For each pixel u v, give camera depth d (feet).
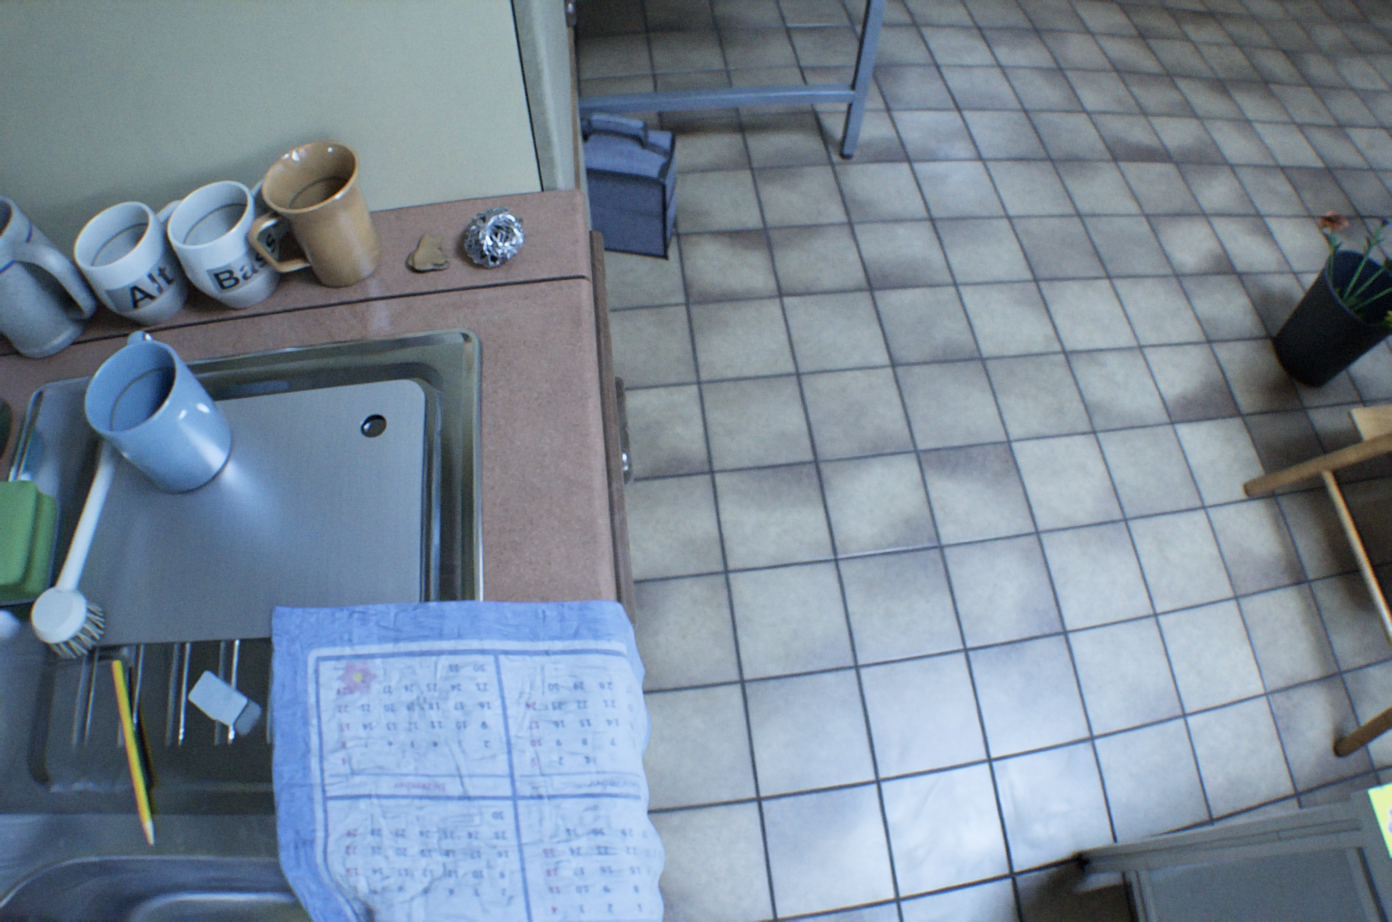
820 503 5.280
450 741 1.712
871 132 6.948
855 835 4.323
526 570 1.930
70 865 1.556
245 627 1.835
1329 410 5.699
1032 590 5.010
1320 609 4.919
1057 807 4.372
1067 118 7.179
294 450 2.062
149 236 2.050
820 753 4.543
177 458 1.873
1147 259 6.359
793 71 7.334
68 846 1.560
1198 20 8.256
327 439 2.079
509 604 1.869
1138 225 6.542
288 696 1.762
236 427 2.092
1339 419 5.661
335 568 1.914
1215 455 5.488
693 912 4.122
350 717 1.748
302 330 2.250
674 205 6.206
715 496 5.300
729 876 4.217
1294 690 4.658
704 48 7.482
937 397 5.669
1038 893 4.141
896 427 5.550
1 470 2.020
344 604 1.872
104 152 2.061
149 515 1.964
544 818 1.655
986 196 6.618
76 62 1.800
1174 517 5.252
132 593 1.861
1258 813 4.296
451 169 2.375
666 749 4.547
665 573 5.046
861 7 7.907
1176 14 8.277
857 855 4.270
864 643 4.851
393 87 2.087
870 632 4.883
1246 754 4.474
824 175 6.670
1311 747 4.474
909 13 7.902
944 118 7.081
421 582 1.923
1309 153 7.205
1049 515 5.254
